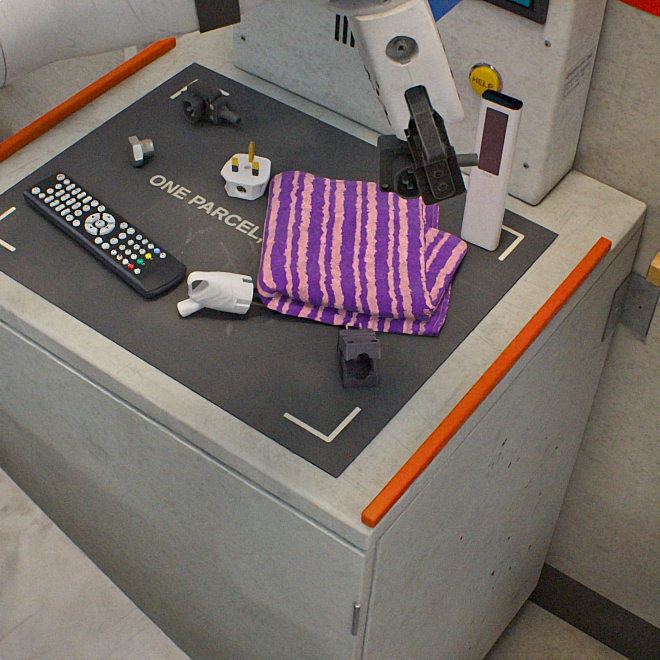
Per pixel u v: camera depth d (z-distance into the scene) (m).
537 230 1.289
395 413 1.106
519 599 1.793
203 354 1.145
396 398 1.118
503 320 1.196
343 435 1.085
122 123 1.388
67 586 1.146
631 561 1.703
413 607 1.261
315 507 1.042
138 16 0.609
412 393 1.123
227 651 1.334
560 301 1.199
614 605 1.783
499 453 1.263
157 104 1.415
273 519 1.098
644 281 1.398
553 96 1.214
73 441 1.261
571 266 1.255
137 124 1.387
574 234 1.290
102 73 1.800
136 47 1.694
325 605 1.133
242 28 1.426
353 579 1.074
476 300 1.211
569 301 1.224
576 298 1.241
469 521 1.291
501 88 1.245
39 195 1.259
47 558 1.166
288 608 1.183
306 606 1.157
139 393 1.117
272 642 1.250
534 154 1.271
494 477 1.293
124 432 1.178
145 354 1.142
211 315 1.181
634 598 1.746
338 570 1.081
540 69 1.203
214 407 1.104
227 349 1.151
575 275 1.225
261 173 1.298
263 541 1.134
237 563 1.192
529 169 1.287
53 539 1.182
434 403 1.118
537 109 1.235
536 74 1.210
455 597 1.410
